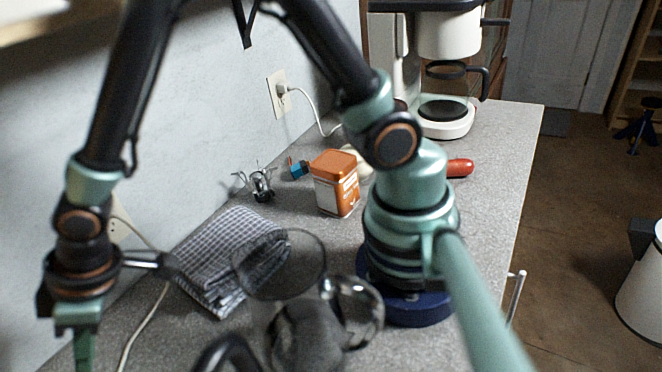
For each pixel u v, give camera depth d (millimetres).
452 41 797
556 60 2595
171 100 665
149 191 666
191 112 709
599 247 1704
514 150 864
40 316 381
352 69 347
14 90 466
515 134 918
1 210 481
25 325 535
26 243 514
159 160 670
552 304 1506
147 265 410
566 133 2479
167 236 722
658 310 1256
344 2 1112
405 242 466
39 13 221
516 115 993
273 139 950
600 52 2425
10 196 486
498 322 192
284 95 940
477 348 176
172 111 672
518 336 1417
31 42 471
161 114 653
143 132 631
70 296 363
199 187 766
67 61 510
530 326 1443
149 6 269
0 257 491
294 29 321
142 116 316
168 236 724
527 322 1457
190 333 577
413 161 417
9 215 490
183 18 651
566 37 2487
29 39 468
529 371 157
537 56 2639
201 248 638
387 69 889
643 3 2294
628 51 2403
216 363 321
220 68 748
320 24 314
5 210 485
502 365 157
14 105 469
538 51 2617
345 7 1123
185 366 534
